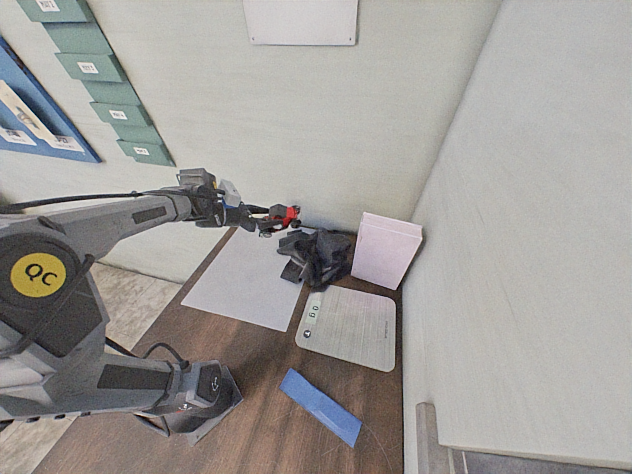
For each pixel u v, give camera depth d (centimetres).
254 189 69.9
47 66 57.3
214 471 34.5
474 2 31.7
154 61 49.3
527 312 16.9
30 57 56.7
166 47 46.5
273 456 35.6
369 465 34.8
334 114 47.5
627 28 13.5
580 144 15.1
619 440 10.4
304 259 60.7
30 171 97.5
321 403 39.5
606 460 10.8
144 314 141.0
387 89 41.8
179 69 49.1
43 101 63.8
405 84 40.5
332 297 53.7
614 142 13.0
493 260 22.1
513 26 26.7
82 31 48.2
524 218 19.0
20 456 95.7
